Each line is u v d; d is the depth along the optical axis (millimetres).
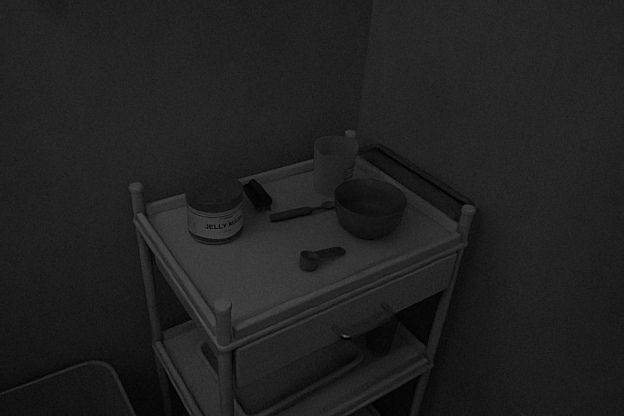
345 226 907
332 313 817
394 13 1034
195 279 822
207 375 1064
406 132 1095
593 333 850
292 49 1024
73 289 1013
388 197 965
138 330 1156
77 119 860
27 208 884
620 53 697
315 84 1096
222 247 892
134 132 927
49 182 885
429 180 1043
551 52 785
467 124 957
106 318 1092
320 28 1036
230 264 856
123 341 1148
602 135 753
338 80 1125
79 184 917
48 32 771
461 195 992
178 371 1067
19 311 969
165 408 1231
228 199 859
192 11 879
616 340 816
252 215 974
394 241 933
